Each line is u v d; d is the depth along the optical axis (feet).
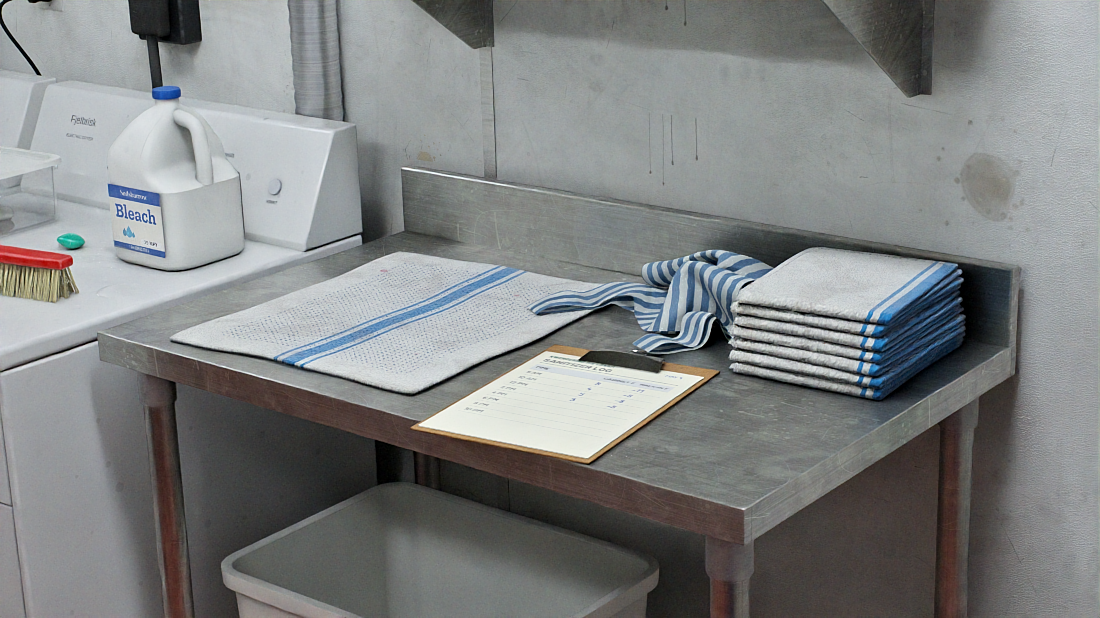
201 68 10.318
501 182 9.013
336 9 9.553
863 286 7.218
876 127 7.775
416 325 7.968
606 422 6.821
